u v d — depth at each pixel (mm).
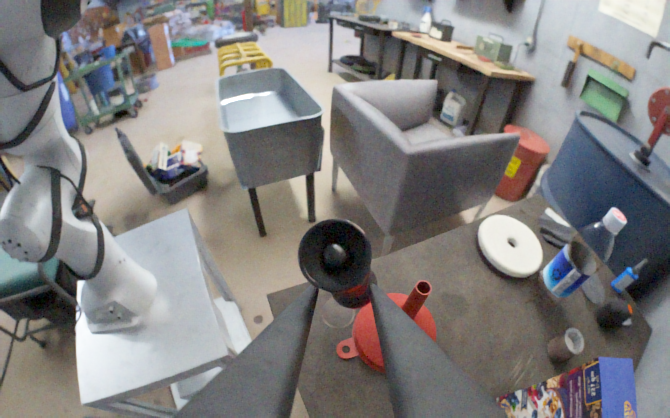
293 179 1867
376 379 327
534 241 467
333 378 327
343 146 1324
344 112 1210
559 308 387
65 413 664
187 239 649
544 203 592
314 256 123
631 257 468
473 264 461
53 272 697
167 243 636
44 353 831
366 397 309
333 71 3674
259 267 1369
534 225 534
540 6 1179
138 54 3962
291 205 1689
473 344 357
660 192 369
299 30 6862
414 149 862
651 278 557
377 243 1504
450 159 939
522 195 1863
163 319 494
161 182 1676
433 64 2371
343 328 379
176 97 3089
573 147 612
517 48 1548
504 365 328
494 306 400
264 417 58
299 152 1170
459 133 1983
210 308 525
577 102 1271
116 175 1902
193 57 4867
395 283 434
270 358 87
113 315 453
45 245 240
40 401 645
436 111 2344
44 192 243
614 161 452
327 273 121
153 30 3703
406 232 1565
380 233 1554
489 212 1709
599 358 147
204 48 5154
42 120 199
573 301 394
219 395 64
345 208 1685
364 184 1209
